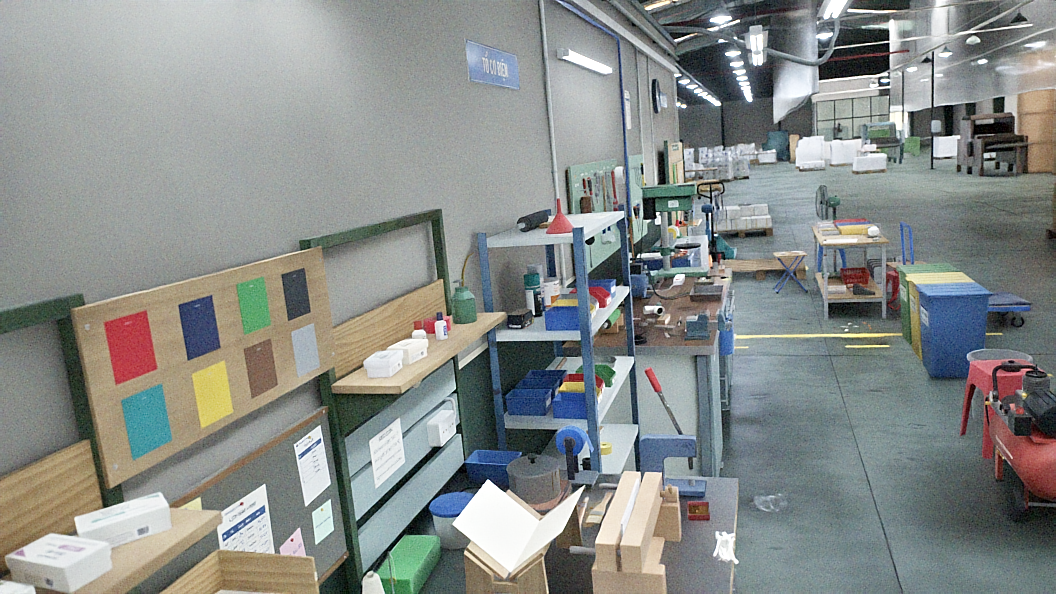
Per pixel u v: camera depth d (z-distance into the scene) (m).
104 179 1.231
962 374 5.447
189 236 1.408
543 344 3.599
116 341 1.170
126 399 1.184
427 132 2.425
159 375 1.251
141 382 1.215
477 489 2.396
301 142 1.760
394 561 1.886
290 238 1.708
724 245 11.164
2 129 1.068
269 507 1.557
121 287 1.256
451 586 1.862
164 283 1.346
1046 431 3.347
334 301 1.873
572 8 4.209
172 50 1.382
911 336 6.325
